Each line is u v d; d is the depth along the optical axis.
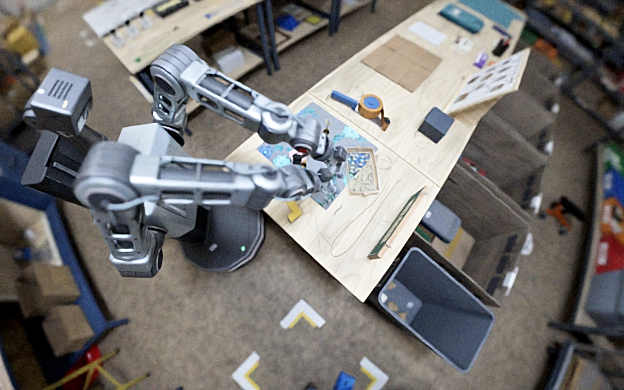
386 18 2.575
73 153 0.429
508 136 1.194
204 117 1.856
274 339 1.211
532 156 1.143
